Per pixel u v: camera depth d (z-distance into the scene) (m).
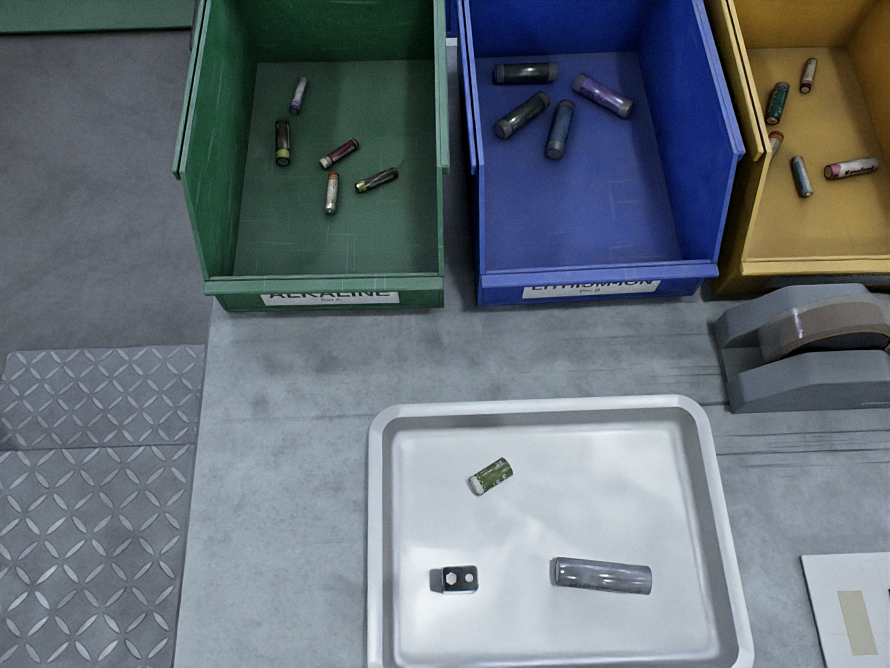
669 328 0.621
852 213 0.663
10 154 1.785
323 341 0.617
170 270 1.647
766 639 0.518
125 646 0.883
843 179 0.678
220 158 0.608
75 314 1.601
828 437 0.580
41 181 1.751
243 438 0.581
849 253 0.645
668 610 0.523
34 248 1.672
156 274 1.643
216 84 0.601
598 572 0.514
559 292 0.610
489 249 0.648
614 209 0.665
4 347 1.569
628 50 0.744
